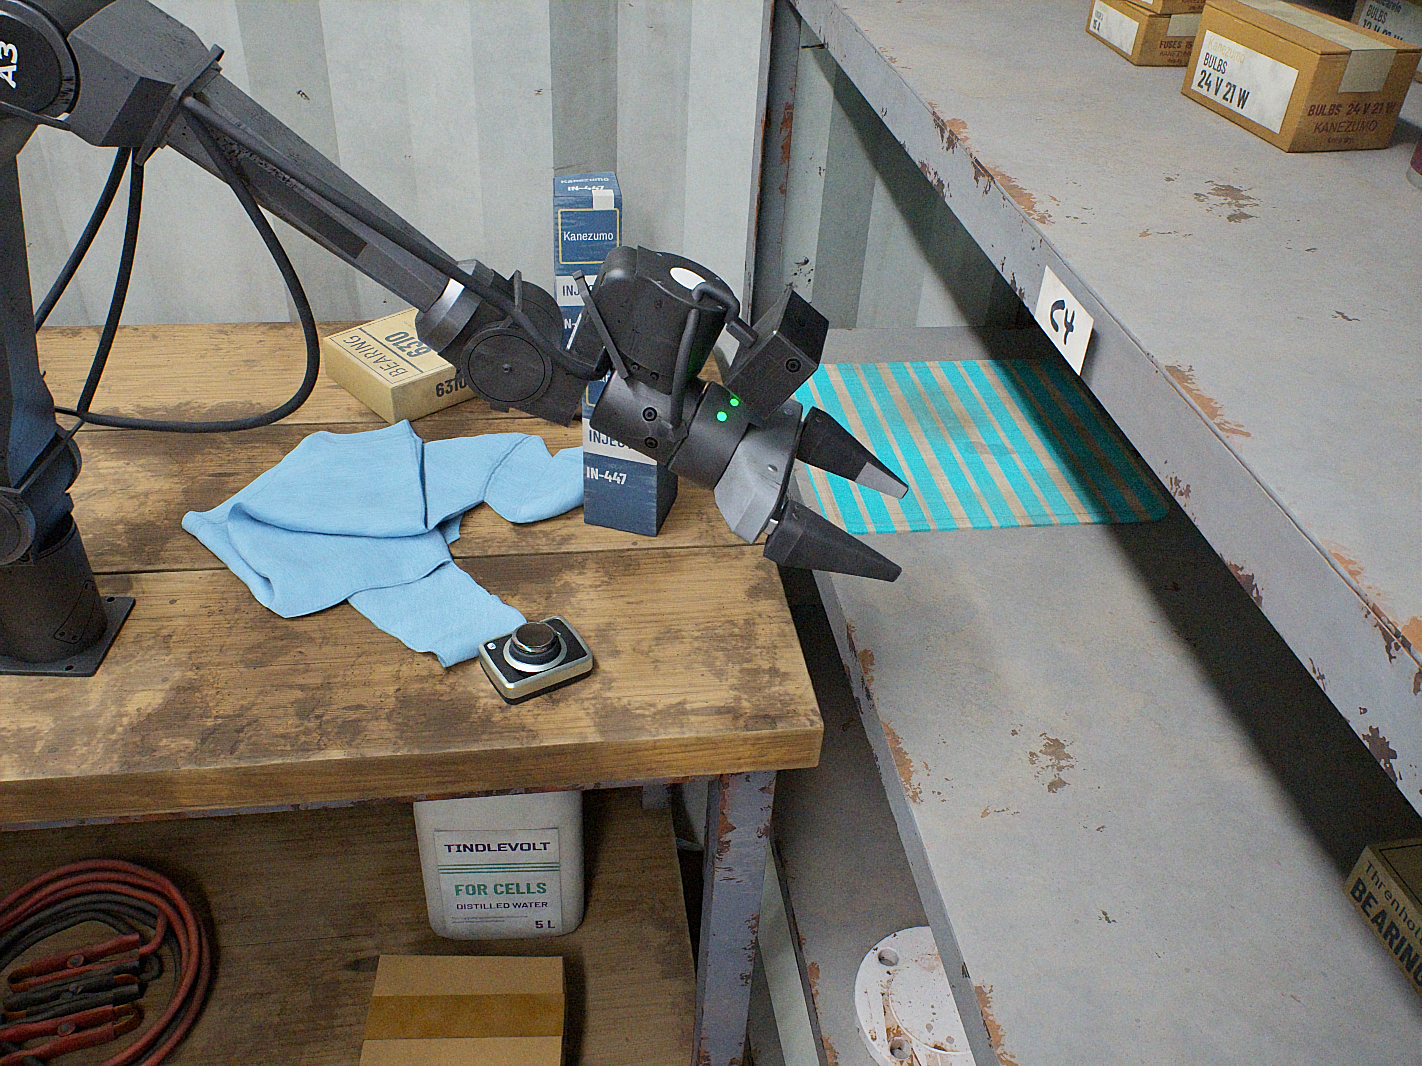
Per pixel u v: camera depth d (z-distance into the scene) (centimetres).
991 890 69.0
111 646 81.7
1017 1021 62.4
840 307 131.0
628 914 147.8
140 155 59.3
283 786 75.4
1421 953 64.3
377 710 78.1
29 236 114.7
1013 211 54.2
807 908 111.5
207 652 81.7
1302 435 38.6
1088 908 68.3
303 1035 133.2
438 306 65.9
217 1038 132.5
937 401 113.0
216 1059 130.5
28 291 68.9
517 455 101.7
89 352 113.5
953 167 61.6
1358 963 66.2
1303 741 79.8
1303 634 34.9
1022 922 67.3
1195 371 41.8
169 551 90.2
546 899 139.2
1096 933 67.0
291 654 81.9
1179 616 89.6
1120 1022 62.7
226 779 74.4
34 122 57.9
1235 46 63.8
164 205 114.3
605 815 159.9
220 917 144.7
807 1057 130.5
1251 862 71.5
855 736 129.4
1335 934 67.7
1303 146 61.0
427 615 85.1
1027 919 67.5
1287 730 80.5
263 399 108.2
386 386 103.5
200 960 137.0
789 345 65.1
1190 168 58.6
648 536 94.5
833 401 112.1
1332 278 48.8
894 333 124.5
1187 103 67.3
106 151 112.6
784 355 65.5
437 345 67.3
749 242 116.5
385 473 96.4
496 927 141.7
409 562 89.4
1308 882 70.5
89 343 114.9
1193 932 67.3
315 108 112.0
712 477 70.8
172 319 122.3
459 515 95.3
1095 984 64.4
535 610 86.8
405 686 80.0
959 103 65.3
